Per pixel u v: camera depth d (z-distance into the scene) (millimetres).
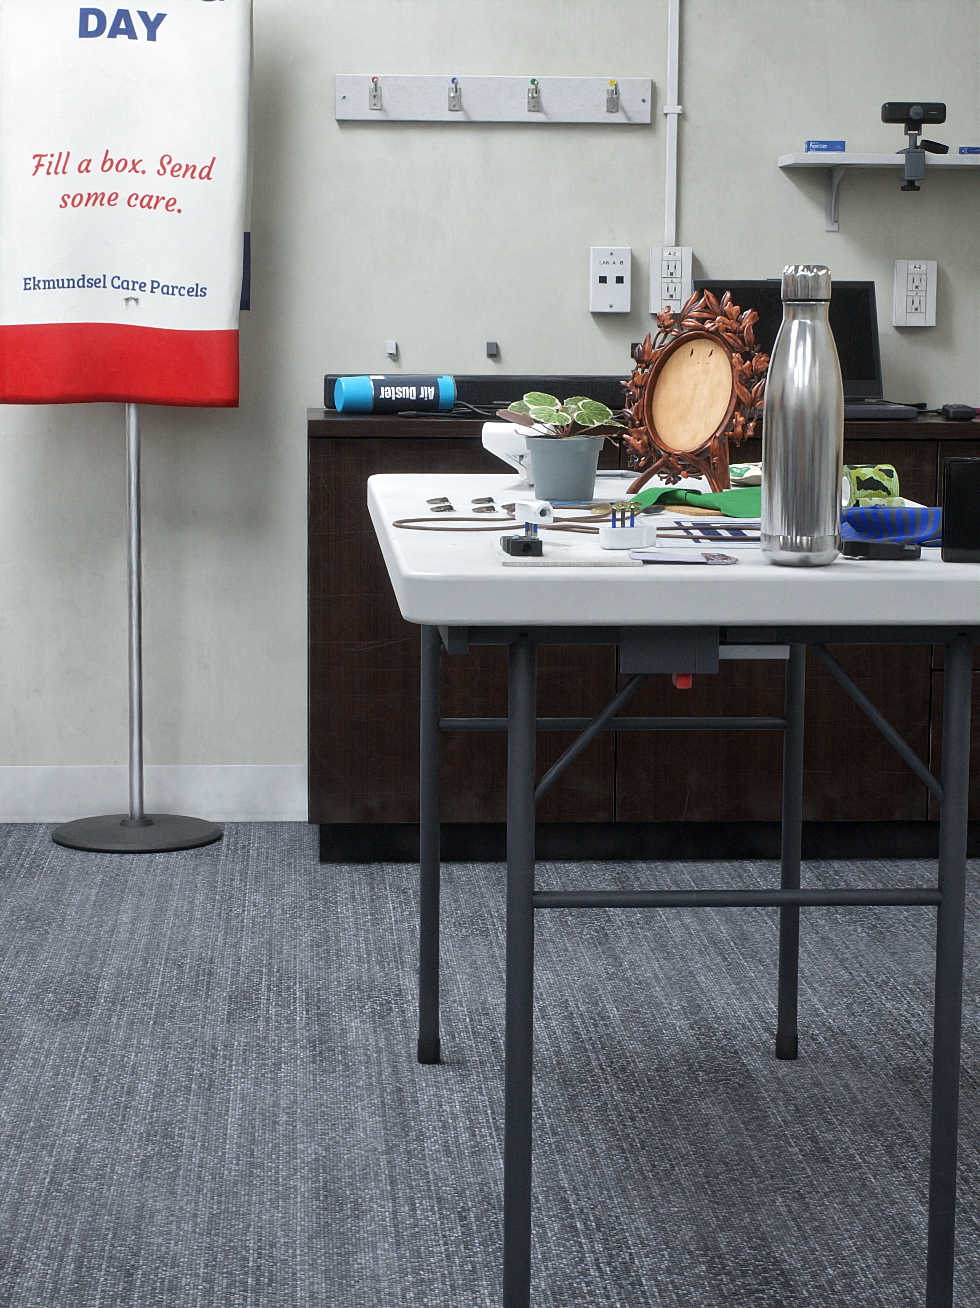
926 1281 2791
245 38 4775
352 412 4773
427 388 4788
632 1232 2928
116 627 5070
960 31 5030
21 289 4785
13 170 4766
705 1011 3815
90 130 4764
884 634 2496
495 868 4730
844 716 4751
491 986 3941
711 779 4750
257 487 5054
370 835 4775
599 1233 2924
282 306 5014
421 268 5022
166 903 4447
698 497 3013
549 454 3125
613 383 4941
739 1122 3313
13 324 4794
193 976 3985
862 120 5039
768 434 2435
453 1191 3055
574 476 3128
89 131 4764
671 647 2434
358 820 4719
